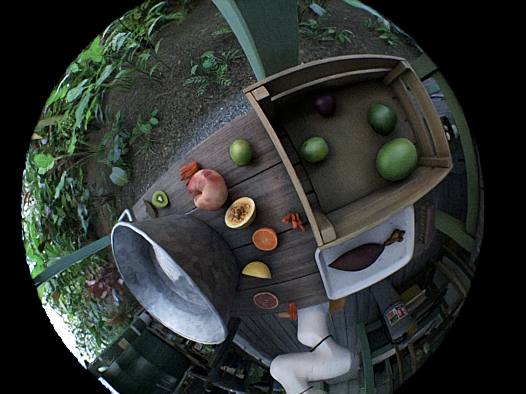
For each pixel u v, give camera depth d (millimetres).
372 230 277
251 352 1663
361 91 193
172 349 598
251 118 290
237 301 442
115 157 1192
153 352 481
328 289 323
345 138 240
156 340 593
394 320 436
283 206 323
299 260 346
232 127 306
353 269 260
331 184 272
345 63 119
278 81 158
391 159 172
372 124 189
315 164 271
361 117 215
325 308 415
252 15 59
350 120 225
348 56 102
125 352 344
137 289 340
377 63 97
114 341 319
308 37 599
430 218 178
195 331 318
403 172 165
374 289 852
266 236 321
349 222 207
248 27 82
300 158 276
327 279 330
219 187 289
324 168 268
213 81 962
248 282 404
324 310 399
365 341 715
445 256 428
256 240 335
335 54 640
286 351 1445
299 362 219
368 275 303
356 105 210
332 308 521
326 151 226
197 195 293
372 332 840
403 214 241
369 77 158
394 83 132
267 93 160
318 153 226
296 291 373
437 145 101
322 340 266
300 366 204
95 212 1561
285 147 282
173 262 190
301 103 244
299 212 317
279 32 99
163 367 413
